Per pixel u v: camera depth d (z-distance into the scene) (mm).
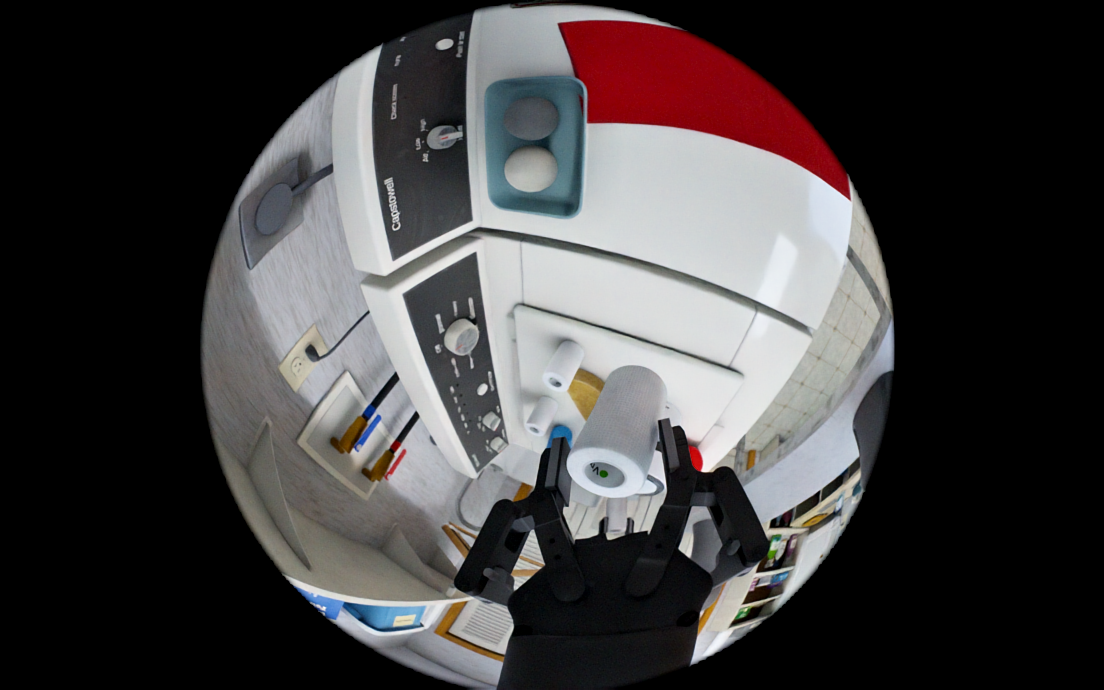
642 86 219
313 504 429
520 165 297
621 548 102
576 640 52
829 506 788
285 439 363
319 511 447
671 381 494
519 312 532
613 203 357
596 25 149
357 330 526
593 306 485
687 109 218
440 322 490
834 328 975
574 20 147
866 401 277
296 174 217
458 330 505
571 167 336
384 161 266
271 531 153
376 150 246
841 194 147
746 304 368
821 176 160
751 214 276
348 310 488
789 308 324
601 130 290
